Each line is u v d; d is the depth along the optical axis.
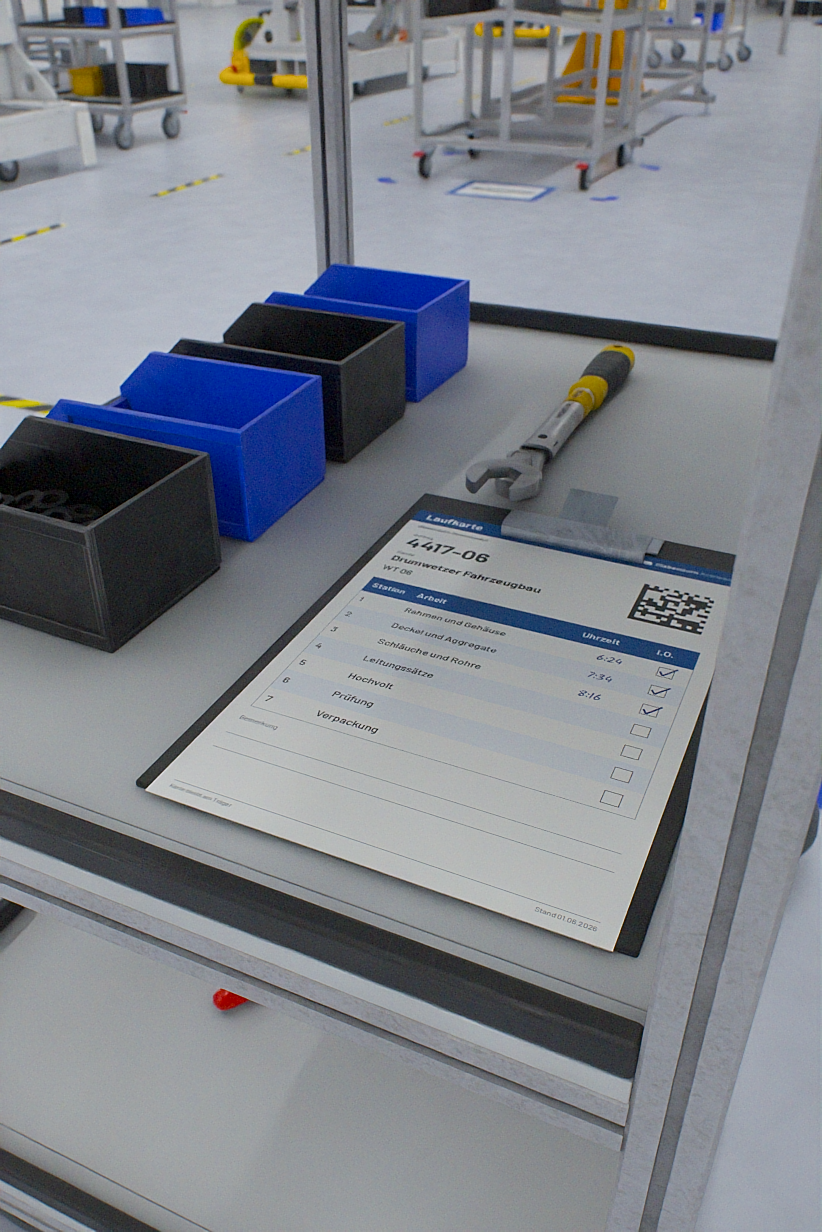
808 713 0.246
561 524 0.648
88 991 0.779
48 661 0.547
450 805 0.448
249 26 7.467
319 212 1.026
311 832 0.434
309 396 0.683
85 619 0.548
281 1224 0.636
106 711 0.511
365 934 0.373
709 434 0.796
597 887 0.409
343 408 0.729
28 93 4.564
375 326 0.797
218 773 0.466
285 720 0.497
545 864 0.419
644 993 0.373
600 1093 0.354
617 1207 0.383
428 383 0.861
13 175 4.481
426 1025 0.377
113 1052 0.736
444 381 0.891
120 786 0.466
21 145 4.338
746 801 0.277
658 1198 0.384
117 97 5.338
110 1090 0.711
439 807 0.447
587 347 0.968
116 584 0.541
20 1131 0.687
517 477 0.682
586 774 0.464
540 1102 0.370
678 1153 0.351
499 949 0.389
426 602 0.586
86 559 0.519
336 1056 0.732
